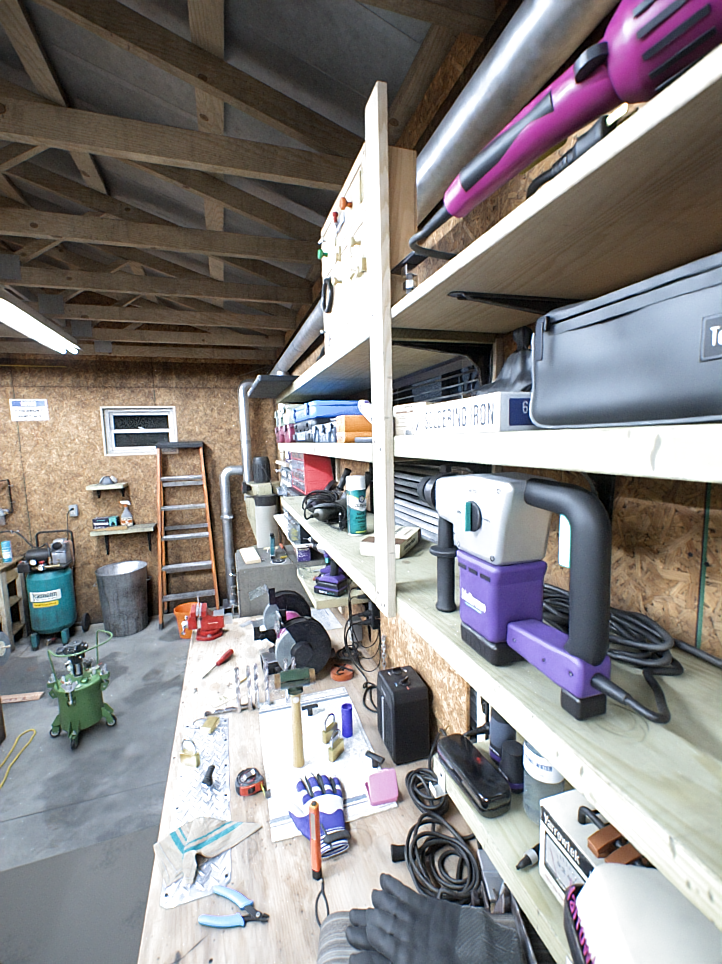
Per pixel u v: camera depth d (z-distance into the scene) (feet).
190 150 4.084
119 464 13.986
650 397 1.045
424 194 3.209
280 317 10.257
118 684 10.610
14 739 8.717
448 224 3.493
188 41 3.989
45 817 6.858
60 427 13.374
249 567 7.772
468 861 3.065
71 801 7.153
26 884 5.804
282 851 3.316
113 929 5.235
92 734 8.799
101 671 8.758
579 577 1.380
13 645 12.515
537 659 1.576
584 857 1.721
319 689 5.449
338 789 3.776
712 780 1.170
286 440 6.174
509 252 1.595
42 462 13.322
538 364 1.392
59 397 13.285
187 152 4.078
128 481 14.119
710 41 0.886
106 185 7.210
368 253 2.549
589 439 1.167
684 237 1.512
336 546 3.908
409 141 4.066
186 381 14.349
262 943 2.712
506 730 2.647
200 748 4.451
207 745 4.493
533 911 1.913
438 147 2.822
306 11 3.572
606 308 1.136
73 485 13.644
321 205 6.146
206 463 14.810
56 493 13.523
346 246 2.980
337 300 3.259
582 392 1.238
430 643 2.201
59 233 5.474
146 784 7.465
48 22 4.357
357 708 5.044
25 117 3.678
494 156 1.281
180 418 14.409
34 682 10.809
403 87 3.941
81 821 6.766
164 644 12.655
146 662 11.641
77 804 7.089
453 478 1.981
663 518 1.918
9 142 6.718
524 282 1.916
